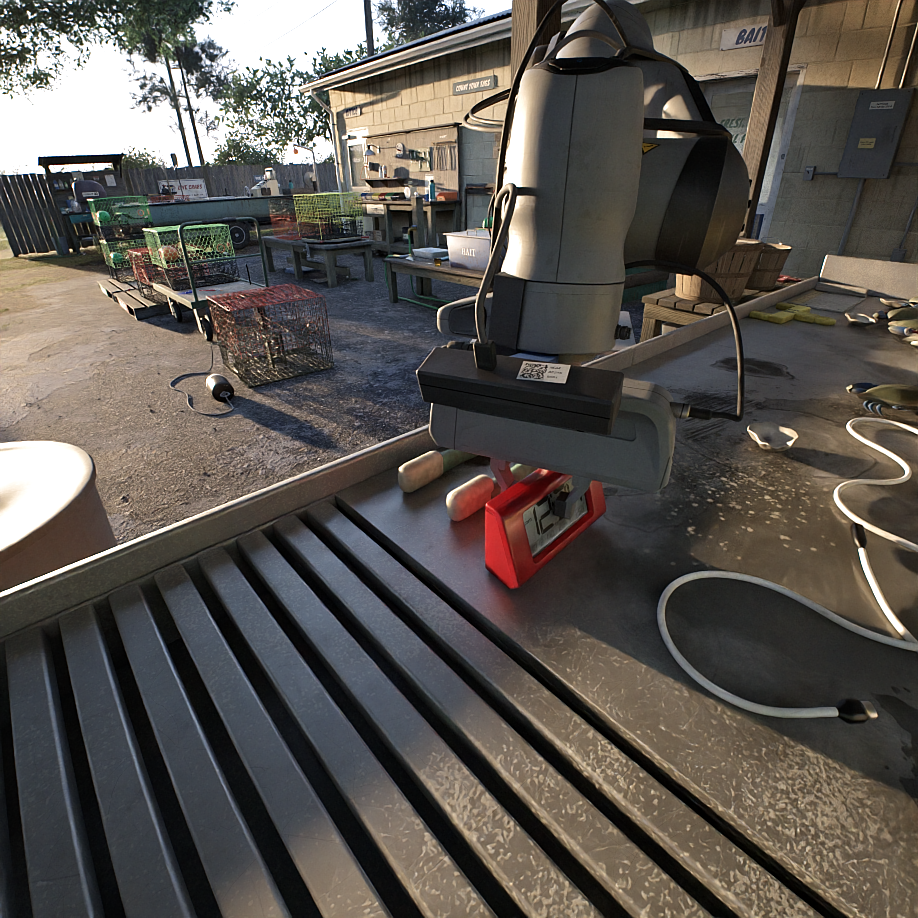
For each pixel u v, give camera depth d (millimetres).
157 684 336
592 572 427
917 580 405
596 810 264
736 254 2459
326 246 5844
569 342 326
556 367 292
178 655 460
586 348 330
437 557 449
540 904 228
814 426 663
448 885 235
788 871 242
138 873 239
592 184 285
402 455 586
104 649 365
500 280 325
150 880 236
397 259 5017
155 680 339
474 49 6145
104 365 3692
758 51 4036
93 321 4984
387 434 2564
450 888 234
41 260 10045
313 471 517
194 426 2700
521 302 325
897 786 265
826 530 468
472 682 432
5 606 363
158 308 5046
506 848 249
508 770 284
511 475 440
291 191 10634
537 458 394
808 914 218
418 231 5261
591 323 323
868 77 3581
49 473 927
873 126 3594
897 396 681
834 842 244
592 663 347
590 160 279
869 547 444
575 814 262
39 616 382
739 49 4131
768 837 248
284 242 6605
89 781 358
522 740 300
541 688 331
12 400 3121
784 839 247
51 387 3309
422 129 7164
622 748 312
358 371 3412
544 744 310
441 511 510
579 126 273
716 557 439
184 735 304
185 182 12713
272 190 10628
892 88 3504
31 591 373
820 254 4251
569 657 352
